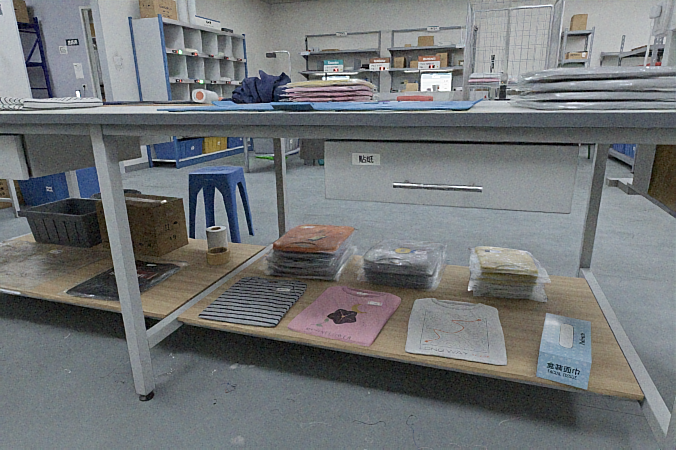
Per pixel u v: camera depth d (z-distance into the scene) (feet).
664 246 8.357
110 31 16.300
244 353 5.103
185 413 4.152
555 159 2.596
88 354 5.133
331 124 2.829
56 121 3.554
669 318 5.731
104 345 5.315
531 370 3.644
